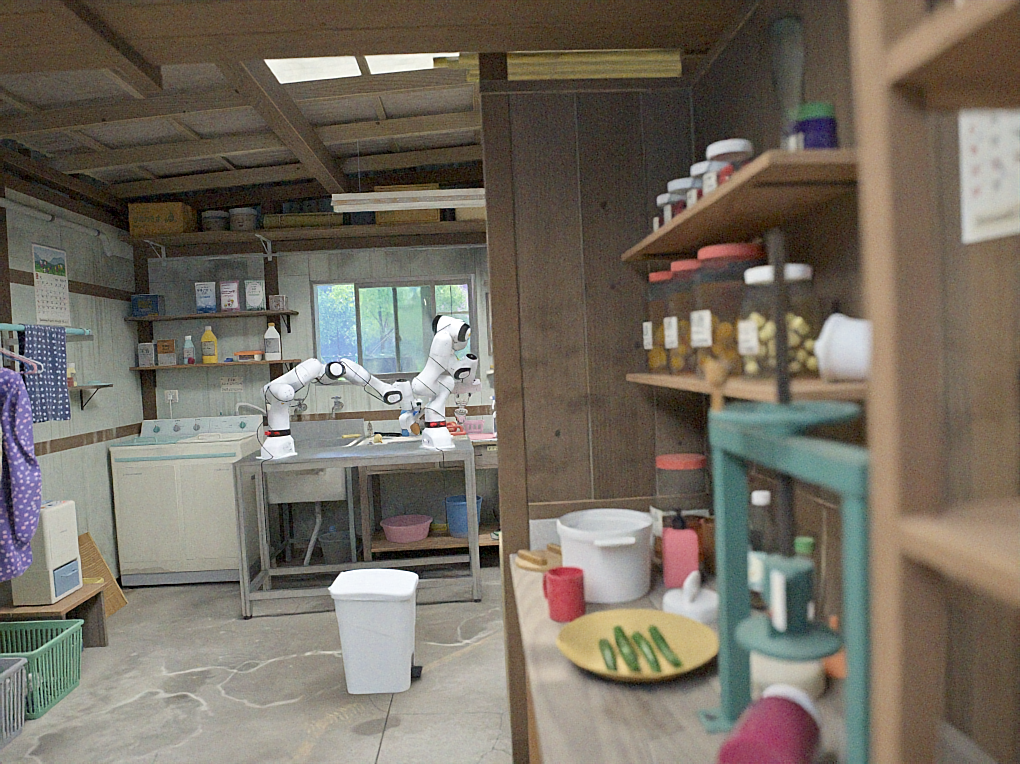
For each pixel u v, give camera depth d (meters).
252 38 1.648
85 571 3.591
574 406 2.034
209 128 3.679
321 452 3.729
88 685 2.796
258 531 4.292
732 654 1.008
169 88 3.112
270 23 1.580
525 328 2.019
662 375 1.745
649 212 2.024
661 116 2.016
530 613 1.510
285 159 4.385
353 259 4.557
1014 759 0.857
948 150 0.939
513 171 2.002
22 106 3.009
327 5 1.515
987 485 0.894
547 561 1.848
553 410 2.032
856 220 1.185
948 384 0.967
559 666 1.243
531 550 2.045
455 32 1.679
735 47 1.669
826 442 0.754
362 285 4.595
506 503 2.030
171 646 3.185
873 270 0.486
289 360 4.369
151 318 4.287
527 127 1.998
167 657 3.061
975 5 0.368
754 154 1.598
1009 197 0.829
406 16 1.586
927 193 0.465
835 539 1.307
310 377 3.783
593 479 2.044
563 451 2.037
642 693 1.128
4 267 3.190
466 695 2.613
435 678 2.767
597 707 1.089
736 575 1.004
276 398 3.598
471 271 4.598
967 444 0.933
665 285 2.035
